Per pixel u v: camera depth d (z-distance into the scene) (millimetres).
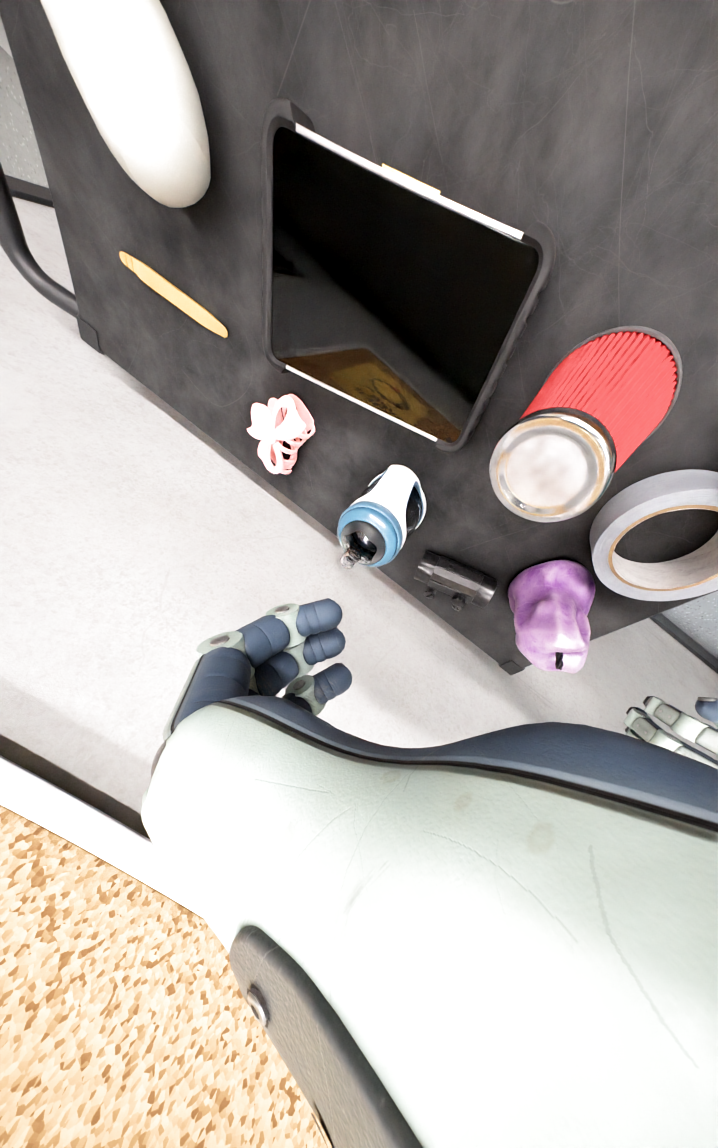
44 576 333
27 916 225
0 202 384
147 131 232
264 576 456
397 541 327
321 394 358
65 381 461
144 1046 224
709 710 195
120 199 323
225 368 384
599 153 208
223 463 526
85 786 274
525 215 230
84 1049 214
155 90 224
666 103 194
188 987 241
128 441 461
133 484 431
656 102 194
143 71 220
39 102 308
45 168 336
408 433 348
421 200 222
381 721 431
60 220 358
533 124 211
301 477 439
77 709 294
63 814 249
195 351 386
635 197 212
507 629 465
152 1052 224
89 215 344
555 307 250
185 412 447
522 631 335
